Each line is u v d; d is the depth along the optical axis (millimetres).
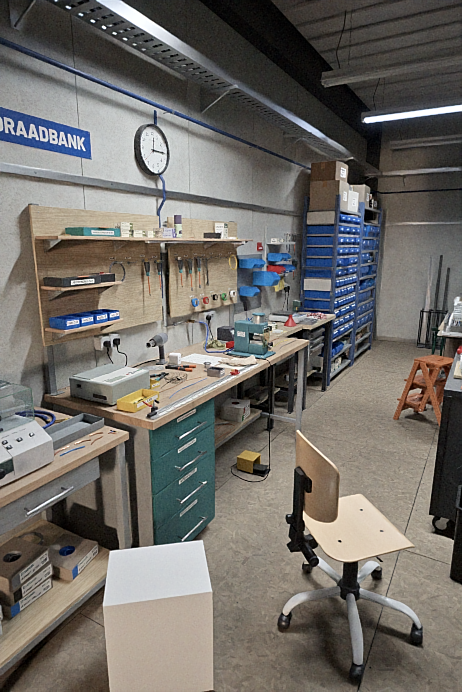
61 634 1937
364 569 2126
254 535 2597
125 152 2619
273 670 1776
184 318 3345
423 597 2144
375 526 1914
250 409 4003
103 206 2523
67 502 2449
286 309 5063
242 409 3695
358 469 3359
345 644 1891
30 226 2128
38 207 2106
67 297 2316
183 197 3118
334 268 4982
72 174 2288
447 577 2273
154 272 2897
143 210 2812
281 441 3832
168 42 2420
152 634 1575
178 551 1782
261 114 3727
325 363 5063
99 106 2412
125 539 2083
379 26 4001
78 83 2278
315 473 1720
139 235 2567
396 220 7386
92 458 1806
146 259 2758
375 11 3743
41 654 1842
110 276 2389
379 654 1846
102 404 2176
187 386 2446
